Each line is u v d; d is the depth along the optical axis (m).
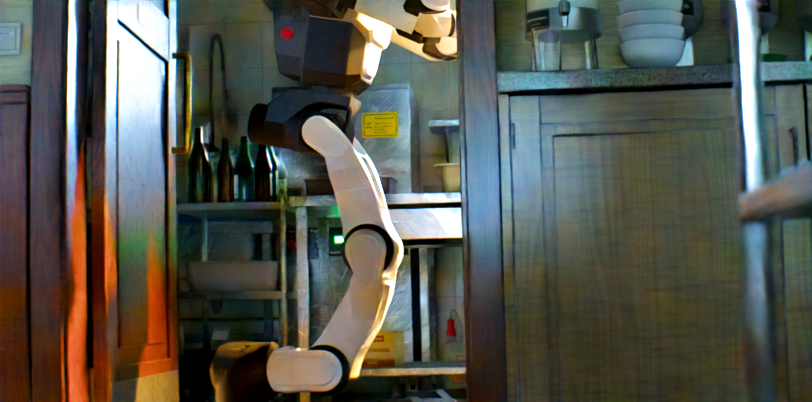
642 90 2.918
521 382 2.782
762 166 1.189
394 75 7.942
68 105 3.551
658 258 2.822
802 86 2.879
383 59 7.962
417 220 5.535
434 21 3.910
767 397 1.149
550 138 2.884
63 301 3.447
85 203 3.654
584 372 2.782
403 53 7.964
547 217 2.853
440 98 7.908
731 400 2.760
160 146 4.425
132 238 3.979
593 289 2.815
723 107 2.876
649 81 2.869
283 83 7.955
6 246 3.473
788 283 2.801
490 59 3.520
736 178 2.847
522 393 2.778
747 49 1.208
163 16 4.520
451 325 7.114
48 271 3.453
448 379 7.011
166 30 4.562
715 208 2.837
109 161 3.732
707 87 2.907
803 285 2.798
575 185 2.857
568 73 2.878
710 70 2.868
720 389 2.765
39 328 3.425
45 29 3.576
